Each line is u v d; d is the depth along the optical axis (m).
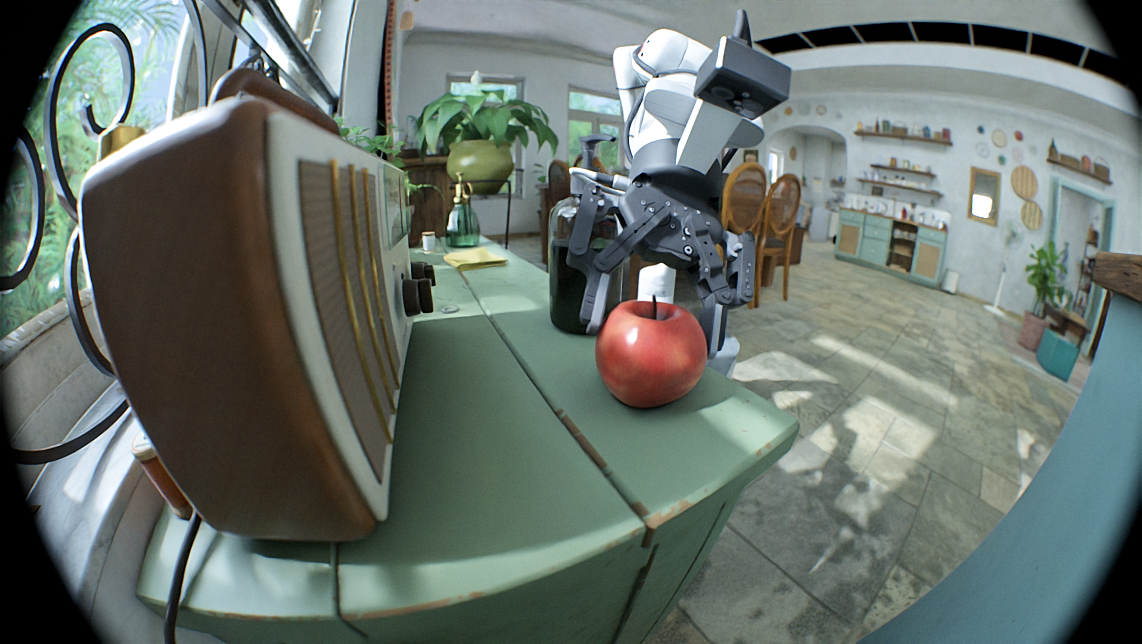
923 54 1.888
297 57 0.352
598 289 0.210
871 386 1.132
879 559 0.426
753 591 0.458
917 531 0.446
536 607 0.132
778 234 2.036
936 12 1.005
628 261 3.398
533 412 0.197
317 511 0.076
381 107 1.666
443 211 1.423
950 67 1.642
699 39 3.499
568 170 2.222
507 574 0.097
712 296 0.225
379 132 1.659
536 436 0.177
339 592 0.072
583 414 0.197
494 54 3.810
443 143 1.217
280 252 0.061
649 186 0.233
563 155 4.871
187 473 0.050
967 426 0.727
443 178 1.371
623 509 0.130
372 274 0.145
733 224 1.766
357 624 0.066
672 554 0.184
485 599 0.090
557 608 0.155
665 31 0.266
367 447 0.098
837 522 0.570
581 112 4.874
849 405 1.029
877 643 0.181
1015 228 1.862
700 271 0.229
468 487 0.138
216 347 0.052
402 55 3.228
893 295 2.627
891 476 0.654
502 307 0.372
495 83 4.114
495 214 4.692
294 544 0.083
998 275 2.253
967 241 2.678
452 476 0.143
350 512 0.084
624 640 0.269
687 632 0.398
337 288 0.095
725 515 0.204
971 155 2.266
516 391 0.218
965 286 2.809
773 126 5.428
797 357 1.432
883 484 0.637
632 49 0.498
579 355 0.269
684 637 0.388
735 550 0.566
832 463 0.769
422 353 0.262
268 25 0.217
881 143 3.627
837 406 1.036
